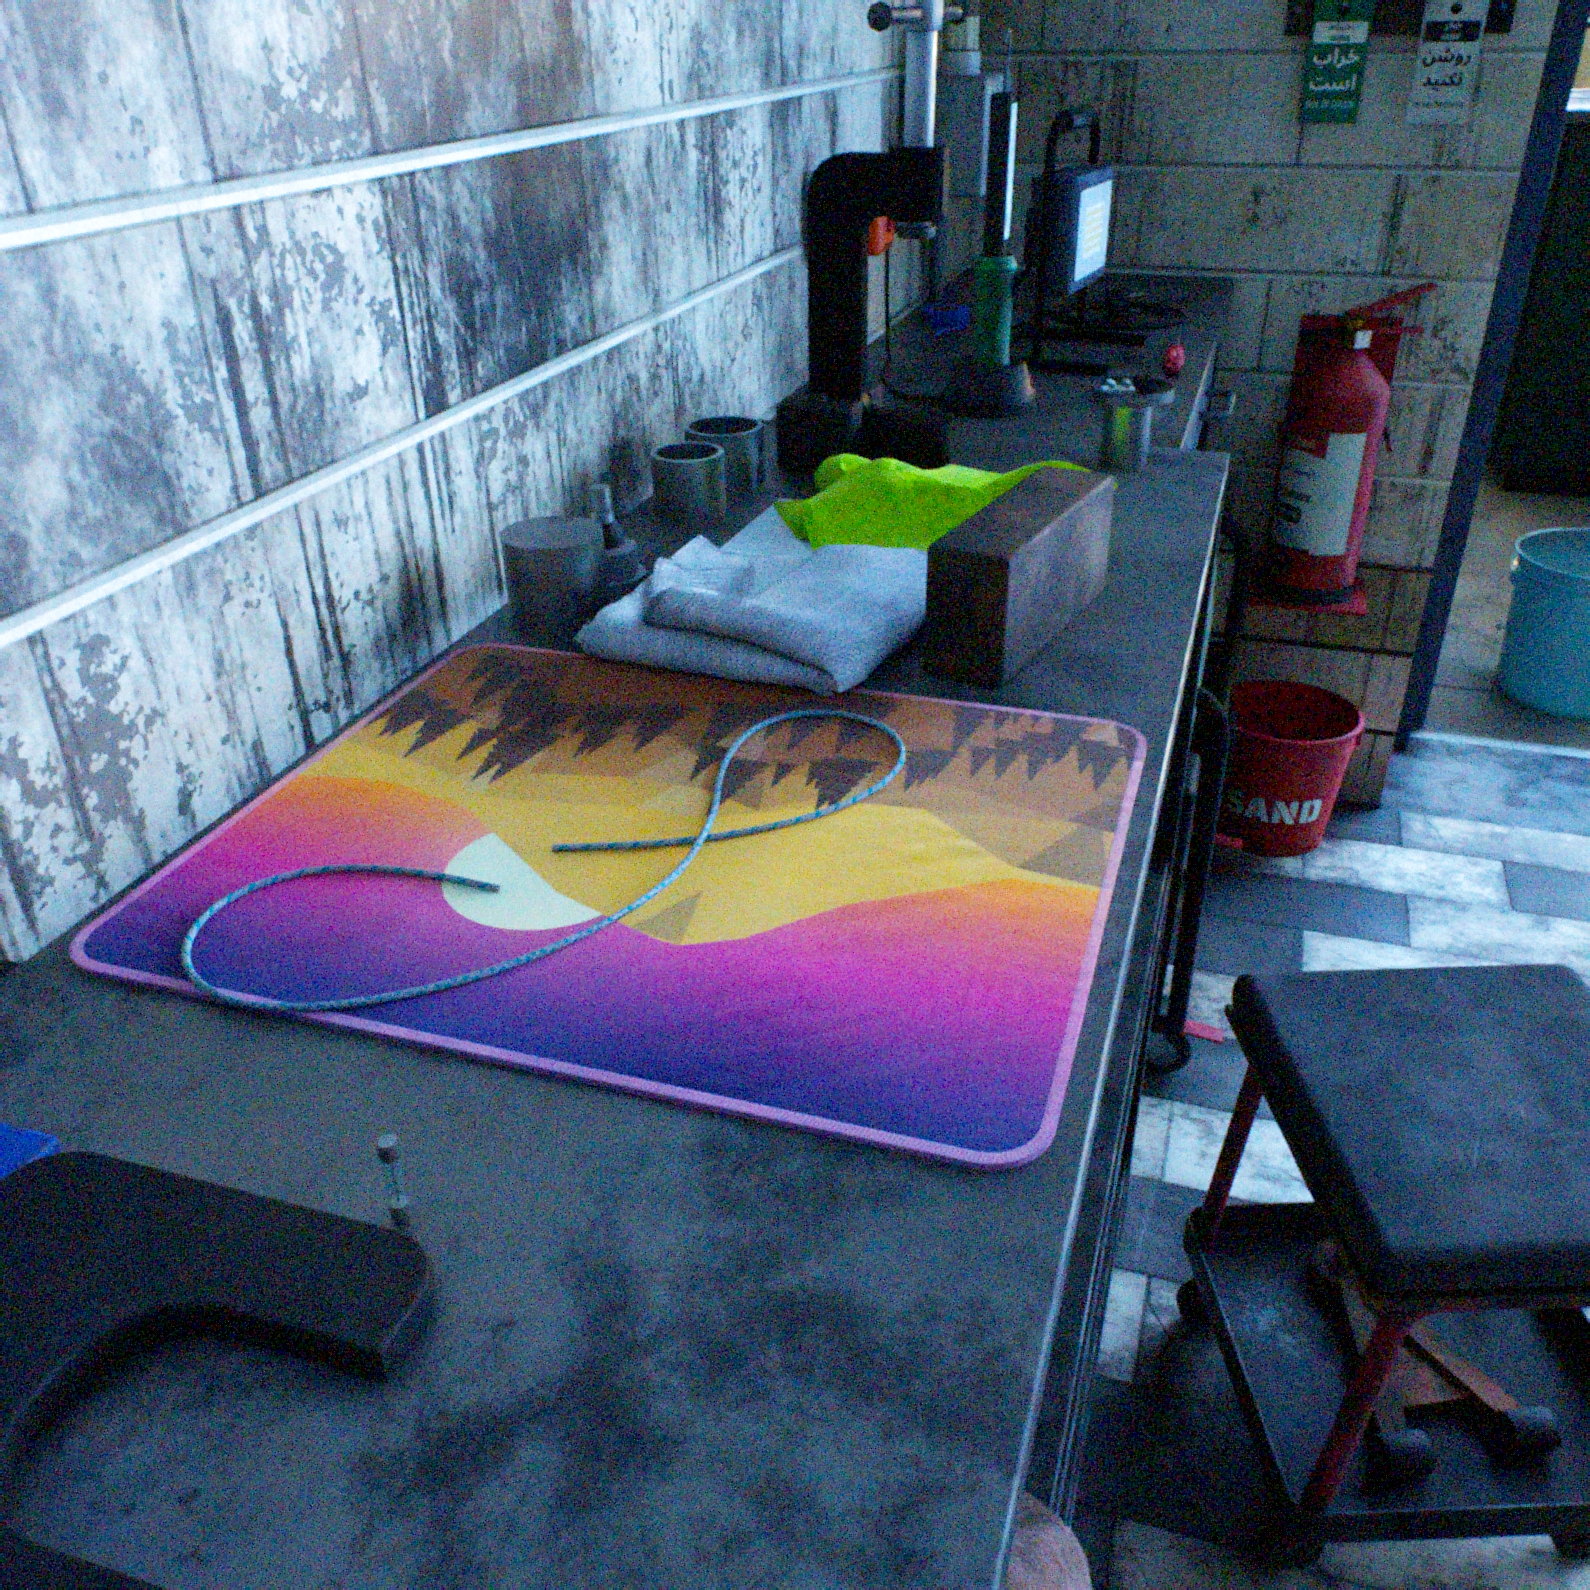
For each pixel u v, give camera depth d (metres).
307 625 0.742
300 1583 0.337
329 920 0.576
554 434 0.972
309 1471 0.362
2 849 0.573
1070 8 1.966
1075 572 0.830
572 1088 0.489
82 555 0.591
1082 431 1.331
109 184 0.578
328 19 0.691
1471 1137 1.100
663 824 0.639
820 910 0.577
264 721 0.719
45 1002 0.536
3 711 0.564
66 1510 0.354
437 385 0.826
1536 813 2.362
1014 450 1.172
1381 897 2.149
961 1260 0.420
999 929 0.564
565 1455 0.365
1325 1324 1.357
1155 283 2.010
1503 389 3.766
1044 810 0.646
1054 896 0.584
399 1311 0.389
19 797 0.578
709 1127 0.471
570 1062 0.496
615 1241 0.428
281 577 0.716
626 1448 0.367
